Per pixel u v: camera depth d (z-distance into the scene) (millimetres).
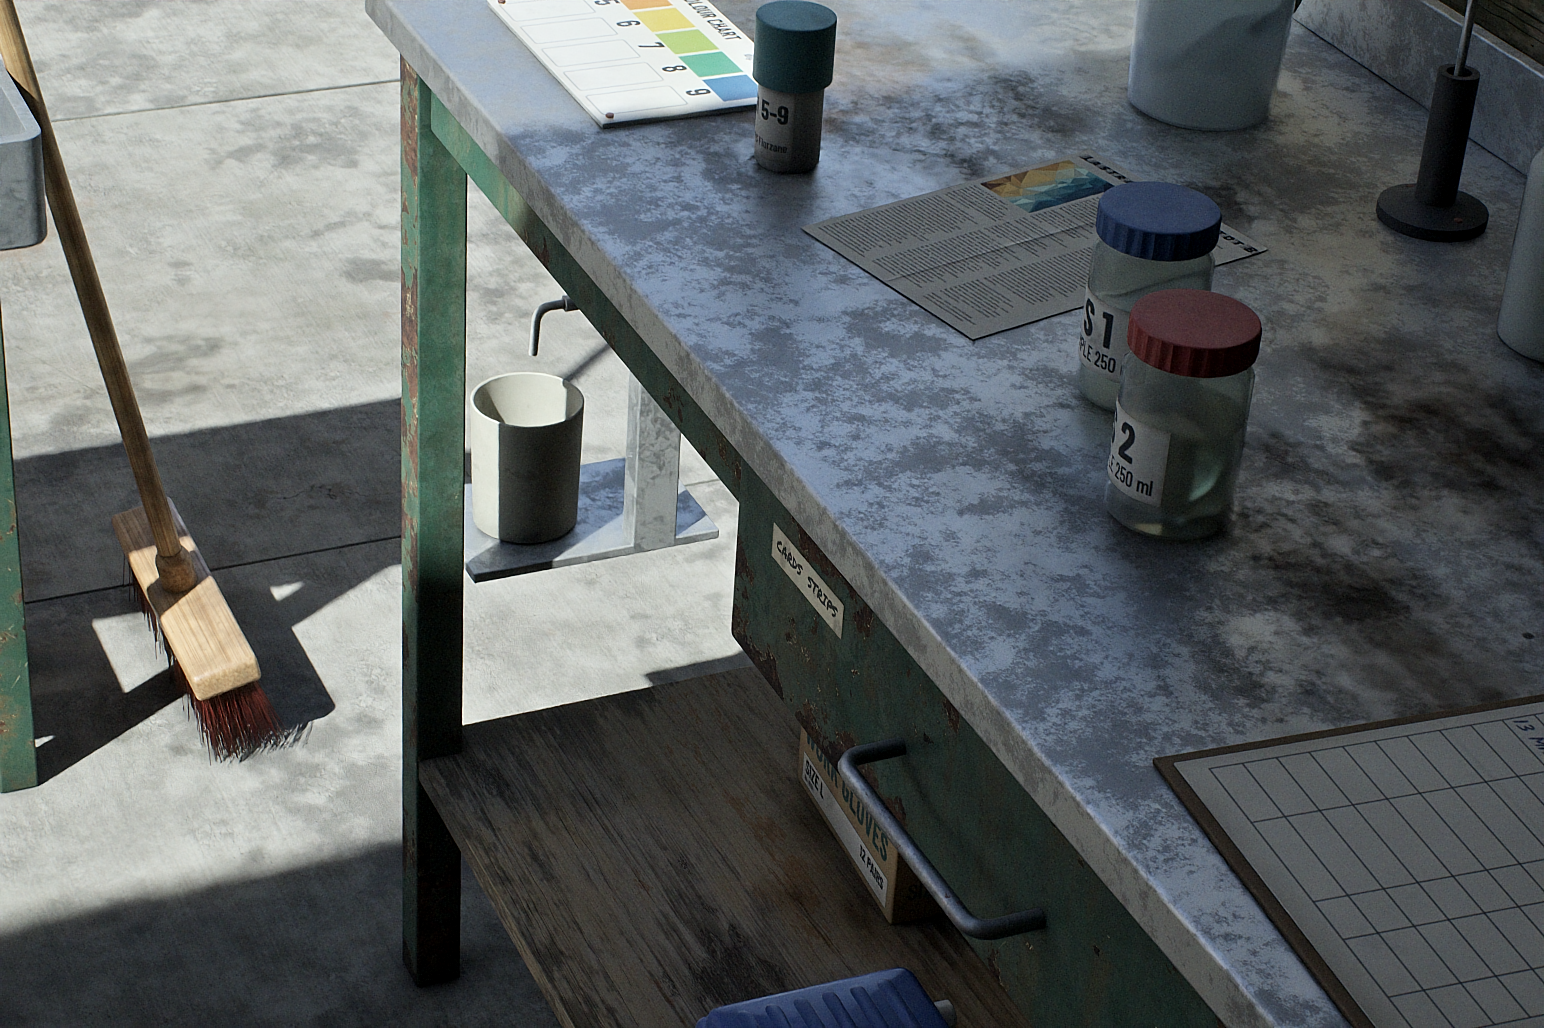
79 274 2713
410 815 2535
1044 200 1928
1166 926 1330
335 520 3257
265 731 2868
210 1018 2566
